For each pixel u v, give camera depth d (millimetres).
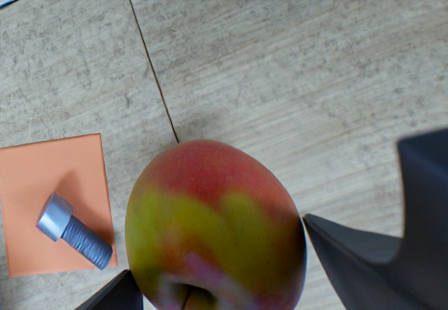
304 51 335
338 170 328
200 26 349
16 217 370
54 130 367
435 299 55
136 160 354
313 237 120
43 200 366
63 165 364
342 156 328
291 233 125
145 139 354
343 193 327
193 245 124
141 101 355
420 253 50
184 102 349
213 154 139
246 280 121
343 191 327
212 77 346
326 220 114
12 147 373
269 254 121
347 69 329
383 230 321
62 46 369
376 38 327
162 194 136
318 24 334
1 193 373
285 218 127
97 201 358
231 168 133
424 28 322
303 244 128
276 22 339
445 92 319
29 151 370
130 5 361
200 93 347
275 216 125
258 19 342
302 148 333
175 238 128
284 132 335
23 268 367
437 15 321
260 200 127
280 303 122
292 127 335
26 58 374
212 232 123
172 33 353
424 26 322
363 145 325
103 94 361
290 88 336
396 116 323
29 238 367
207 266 123
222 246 122
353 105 328
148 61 356
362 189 324
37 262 365
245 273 121
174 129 352
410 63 323
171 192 134
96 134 360
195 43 350
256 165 139
